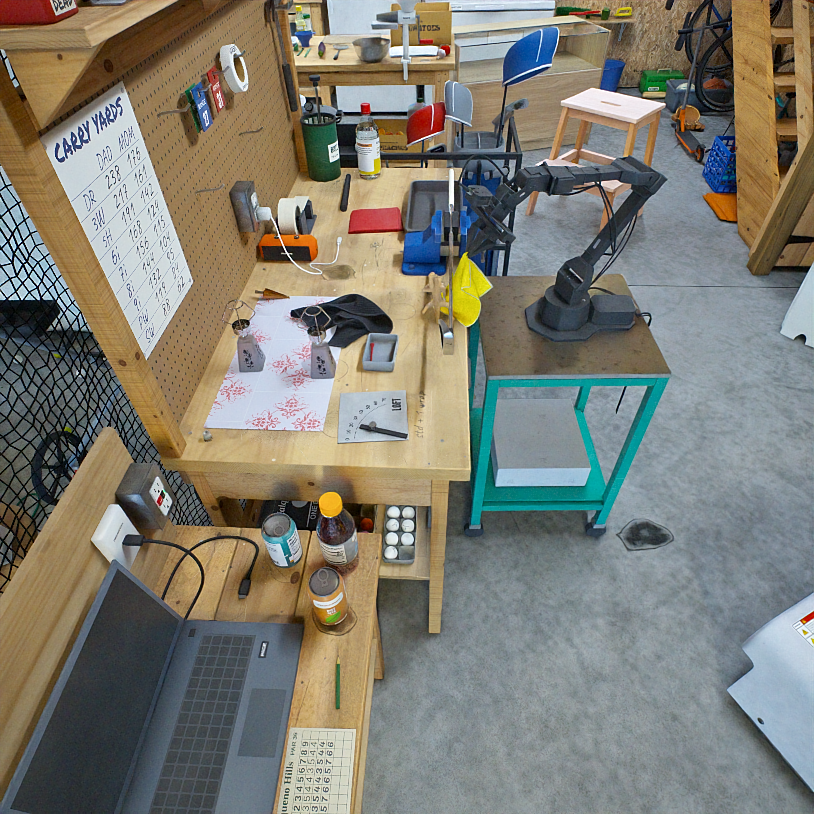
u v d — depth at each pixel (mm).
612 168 1266
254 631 996
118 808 807
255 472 1127
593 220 3639
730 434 2297
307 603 1048
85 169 838
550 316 1505
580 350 1465
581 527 2003
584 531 1991
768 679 1418
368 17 4630
